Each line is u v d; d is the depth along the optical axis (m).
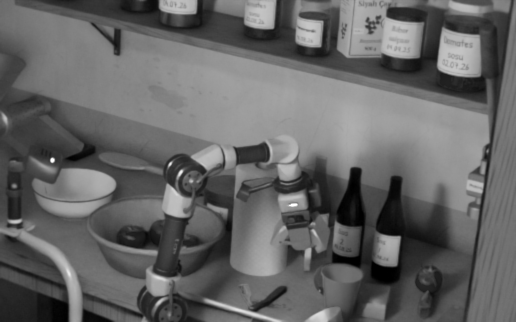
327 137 2.791
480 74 2.342
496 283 0.976
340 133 2.769
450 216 2.678
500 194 0.952
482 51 2.004
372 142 2.731
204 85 2.937
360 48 2.538
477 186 2.148
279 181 2.196
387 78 2.411
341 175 2.800
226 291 2.422
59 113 3.220
